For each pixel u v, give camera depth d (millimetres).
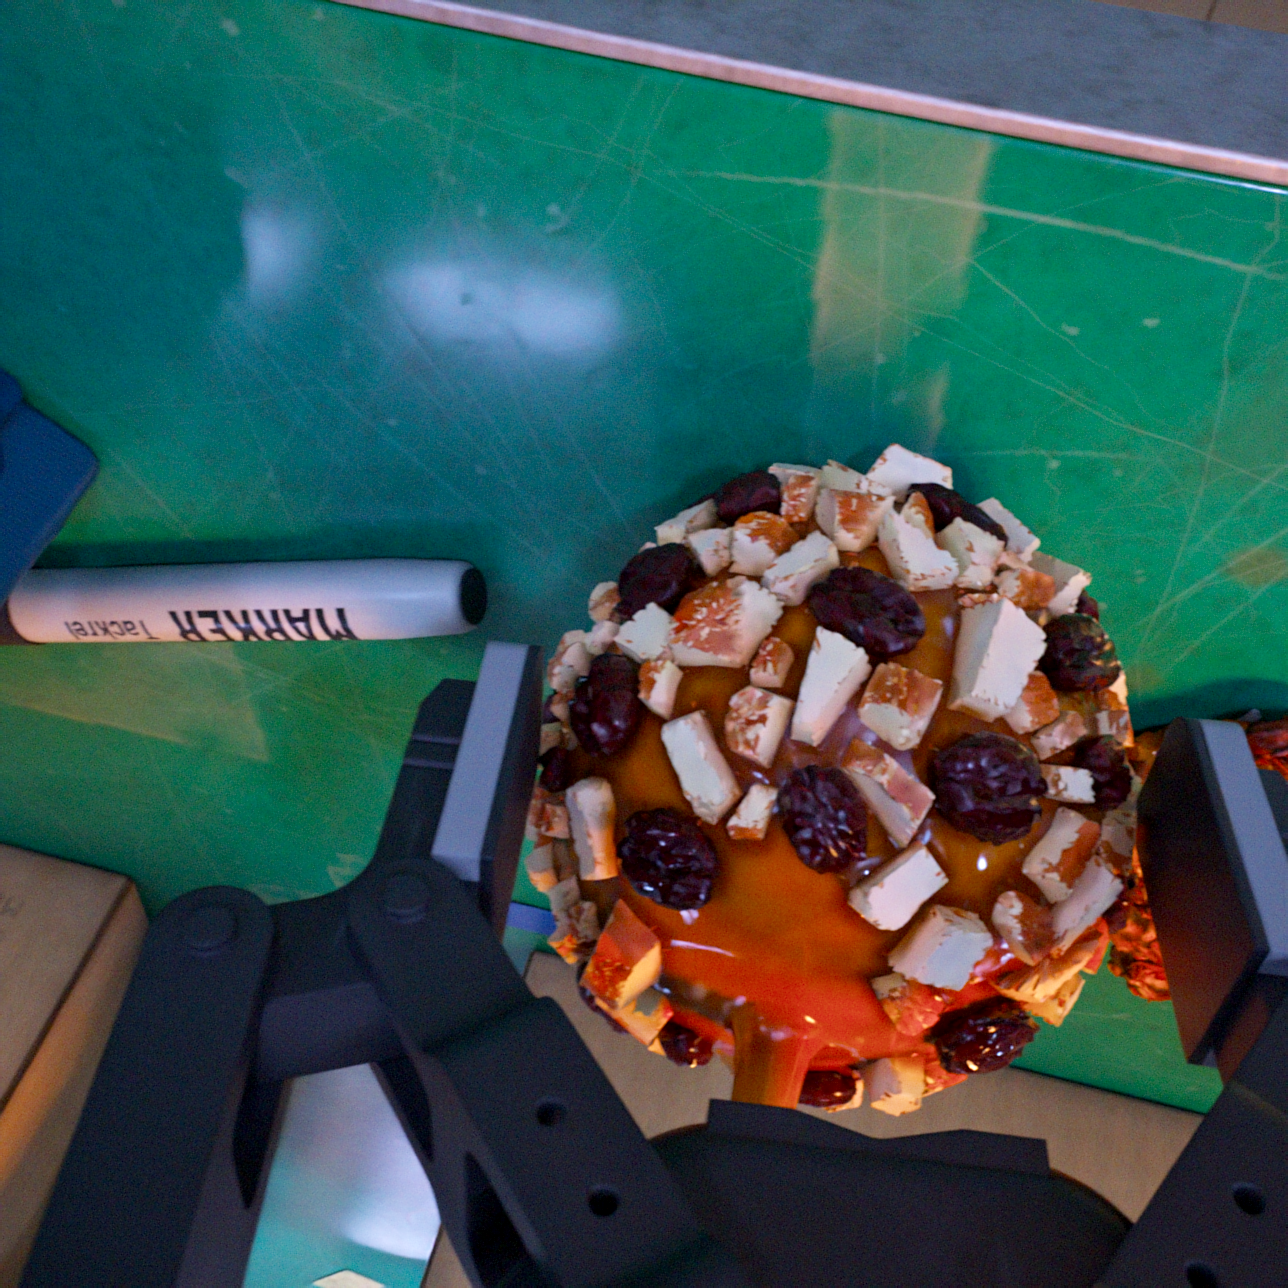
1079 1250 120
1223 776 164
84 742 323
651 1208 113
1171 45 175
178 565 259
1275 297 172
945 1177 124
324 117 184
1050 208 170
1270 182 161
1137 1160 318
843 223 178
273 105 185
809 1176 123
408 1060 149
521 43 171
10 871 366
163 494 250
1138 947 250
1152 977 258
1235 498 195
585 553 235
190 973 133
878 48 169
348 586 240
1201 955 159
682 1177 122
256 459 237
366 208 193
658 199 181
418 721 167
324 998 138
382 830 154
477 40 171
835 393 198
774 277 186
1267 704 223
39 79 191
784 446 207
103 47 185
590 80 171
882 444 202
